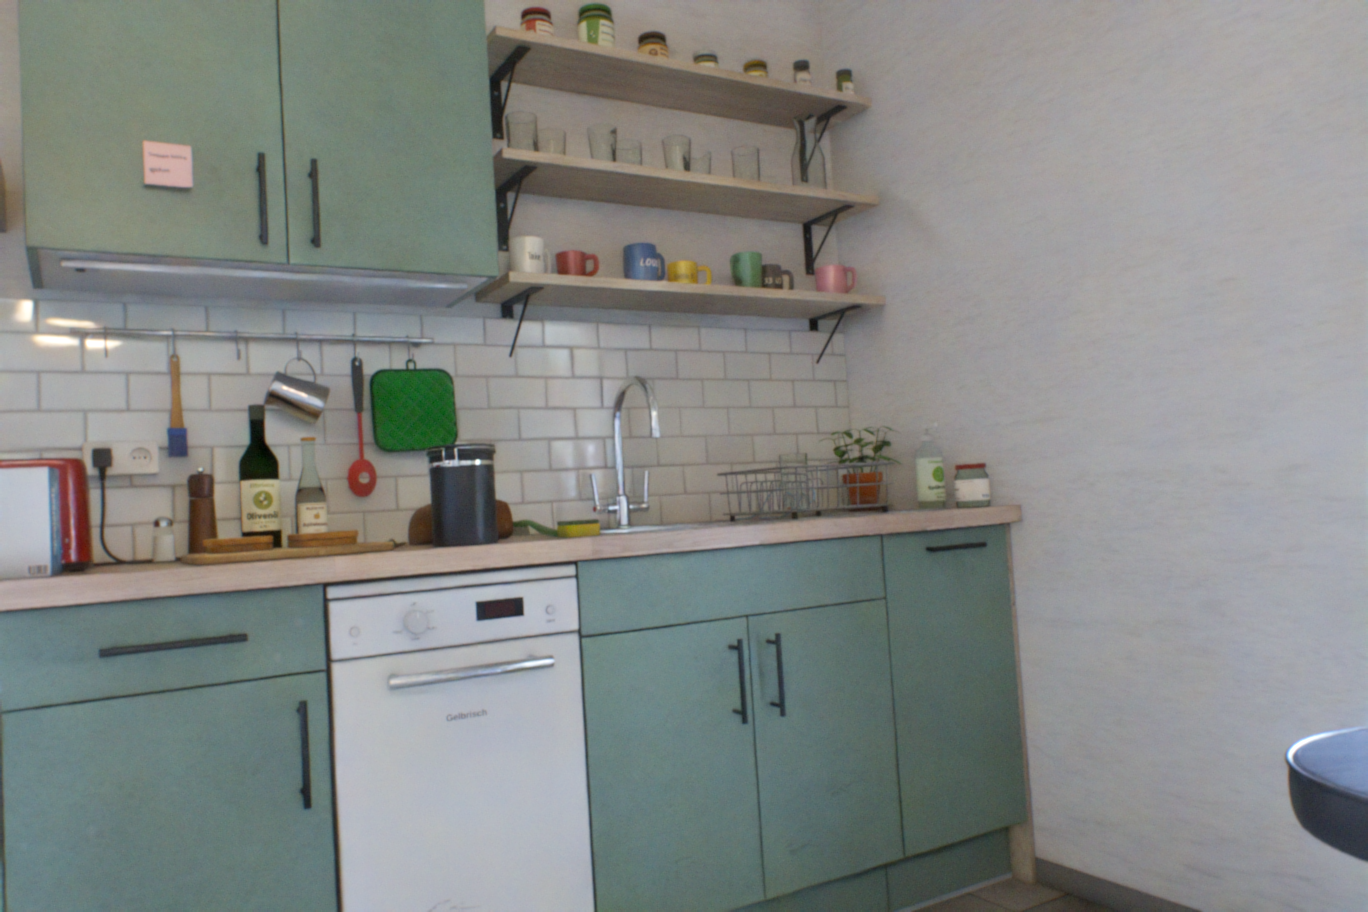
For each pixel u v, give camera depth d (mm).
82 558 1695
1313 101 1877
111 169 1801
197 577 1562
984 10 2541
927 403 2749
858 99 2835
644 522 2651
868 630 2264
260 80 1939
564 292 2418
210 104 1891
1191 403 2098
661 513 2680
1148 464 2187
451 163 2118
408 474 2352
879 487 2812
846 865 2186
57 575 1555
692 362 2761
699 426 2756
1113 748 2281
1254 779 2007
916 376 2782
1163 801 2178
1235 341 2015
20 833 1458
